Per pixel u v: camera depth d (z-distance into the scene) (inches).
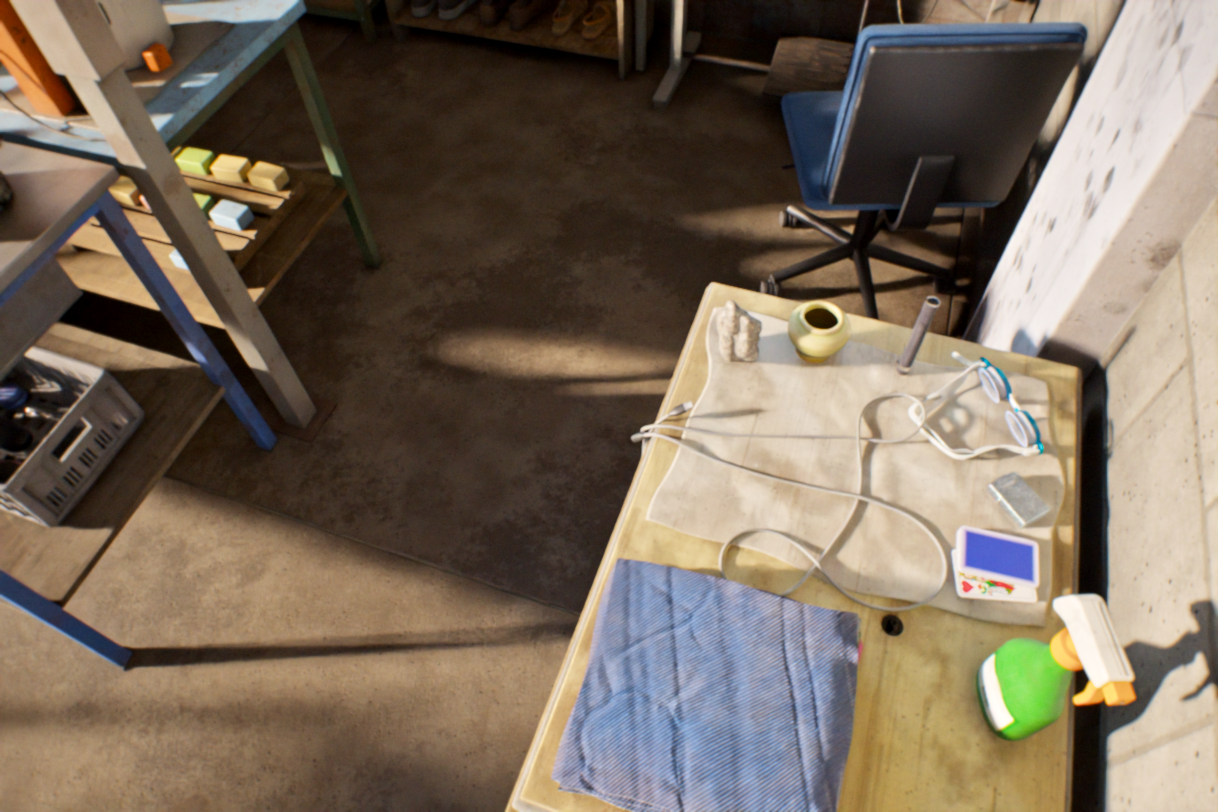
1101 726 32.71
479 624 68.32
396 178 103.01
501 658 66.57
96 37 46.97
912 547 36.54
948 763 31.18
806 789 28.36
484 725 63.46
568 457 77.80
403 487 76.35
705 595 32.80
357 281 92.43
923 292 89.03
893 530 37.05
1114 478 38.18
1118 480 37.66
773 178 100.92
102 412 63.68
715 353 43.37
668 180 101.22
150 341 88.04
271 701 64.93
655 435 40.44
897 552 36.42
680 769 28.79
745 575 36.04
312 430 80.18
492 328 87.66
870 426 40.43
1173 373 34.81
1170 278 37.63
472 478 76.73
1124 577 34.37
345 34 123.96
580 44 112.99
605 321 87.79
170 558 72.62
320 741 63.02
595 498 75.11
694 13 118.90
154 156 54.34
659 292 90.07
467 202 99.86
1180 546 30.38
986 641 33.95
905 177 66.98
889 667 33.45
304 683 65.73
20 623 69.25
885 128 62.45
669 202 98.79
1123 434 38.48
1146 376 37.55
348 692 65.23
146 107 60.04
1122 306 41.04
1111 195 39.52
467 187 101.53
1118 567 35.21
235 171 81.46
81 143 57.69
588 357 84.93
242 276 76.84
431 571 71.27
